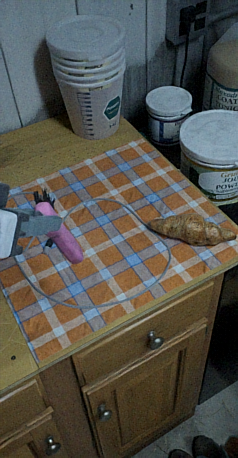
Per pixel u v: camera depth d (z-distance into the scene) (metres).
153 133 1.201
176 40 1.174
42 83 1.105
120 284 0.805
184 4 1.118
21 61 1.043
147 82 1.273
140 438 1.277
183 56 1.279
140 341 0.854
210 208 0.923
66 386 0.860
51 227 0.487
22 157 1.068
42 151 1.081
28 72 1.069
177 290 0.792
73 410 0.951
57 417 0.930
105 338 0.787
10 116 1.117
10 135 1.130
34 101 1.126
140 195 0.960
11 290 0.808
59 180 1.004
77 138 1.109
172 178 0.991
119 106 1.069
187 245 0.858
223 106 1.179
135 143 1.083
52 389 0.837
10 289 0.809
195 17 1.127
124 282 0.807
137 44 1.173
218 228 0.836
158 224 0.864
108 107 1.030
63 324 0.756
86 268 0.834
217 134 0.991
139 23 1.137
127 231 0.891
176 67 1.291
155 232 0.885
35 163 1.051
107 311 0.768
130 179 0.996
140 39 1.169
